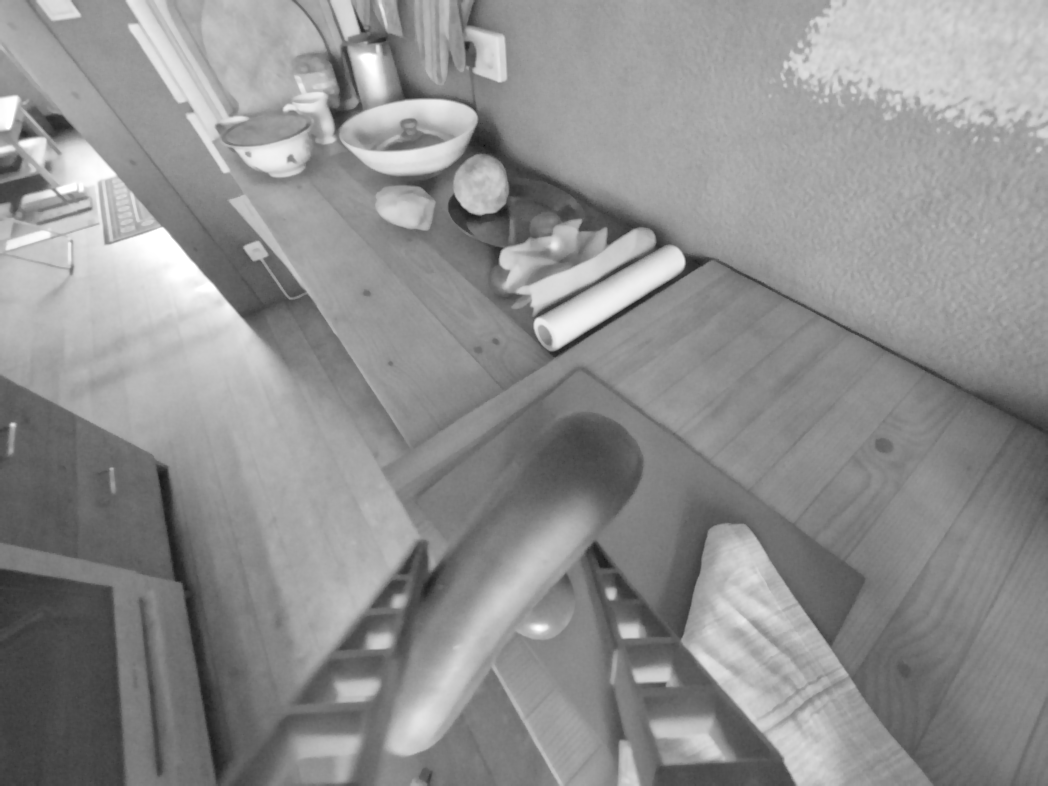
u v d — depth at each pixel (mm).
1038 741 289
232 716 1069
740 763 84
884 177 448
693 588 358
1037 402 442
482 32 828
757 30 472
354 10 1272
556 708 313
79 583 901
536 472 136
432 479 440
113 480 1155
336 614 1211
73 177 3361
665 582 362
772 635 328
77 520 1015
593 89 699
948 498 402
